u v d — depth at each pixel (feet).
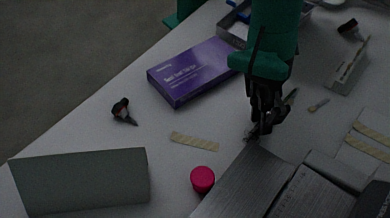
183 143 2.266
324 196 1.913
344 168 1.975
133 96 2.494
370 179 1.833
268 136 2.314
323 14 3.053
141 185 1.948
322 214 1.856
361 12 3.066
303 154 2.241
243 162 2.019
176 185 2.098
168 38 2.858
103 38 7.093
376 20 3.005
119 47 6.952
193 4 3.272
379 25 2.969
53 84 6.355
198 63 2.560
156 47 2.794
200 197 2.057
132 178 1.911
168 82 2.446
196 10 3.076
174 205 2.026
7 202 2.033
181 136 2.296
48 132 2.306
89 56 6.788
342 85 2.474
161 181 2.111
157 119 2.379
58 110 6.017
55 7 7.615
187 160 2.197
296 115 2.420
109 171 1.864
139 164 1.859
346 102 2.494
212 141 2.283
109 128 2.330
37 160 1.769
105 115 2.392
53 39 7.039
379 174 1.781
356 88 2.570
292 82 2.596
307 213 1.856
